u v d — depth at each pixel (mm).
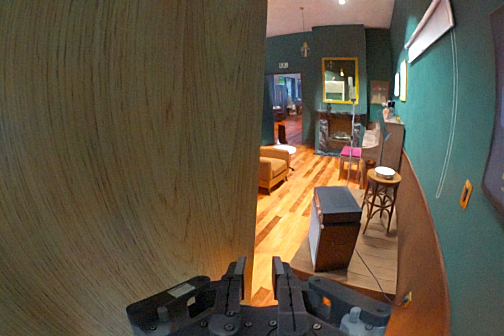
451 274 493
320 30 3975
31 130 63
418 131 1551
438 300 495
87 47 78
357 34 3560
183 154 180
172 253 196
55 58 63
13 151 54
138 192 146
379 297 1212
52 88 68
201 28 149
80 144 96
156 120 145
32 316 54
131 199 141
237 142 250
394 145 2382
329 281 105
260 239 2214
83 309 101
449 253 579
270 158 3495
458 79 614
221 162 233
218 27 165
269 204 2916
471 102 510
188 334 61
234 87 215
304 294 106
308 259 1644
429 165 1152
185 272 222
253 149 289
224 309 75
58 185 86
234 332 57
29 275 62
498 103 288
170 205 180
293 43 4796
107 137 112
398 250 1534
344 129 4897
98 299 117
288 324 61
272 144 6050
